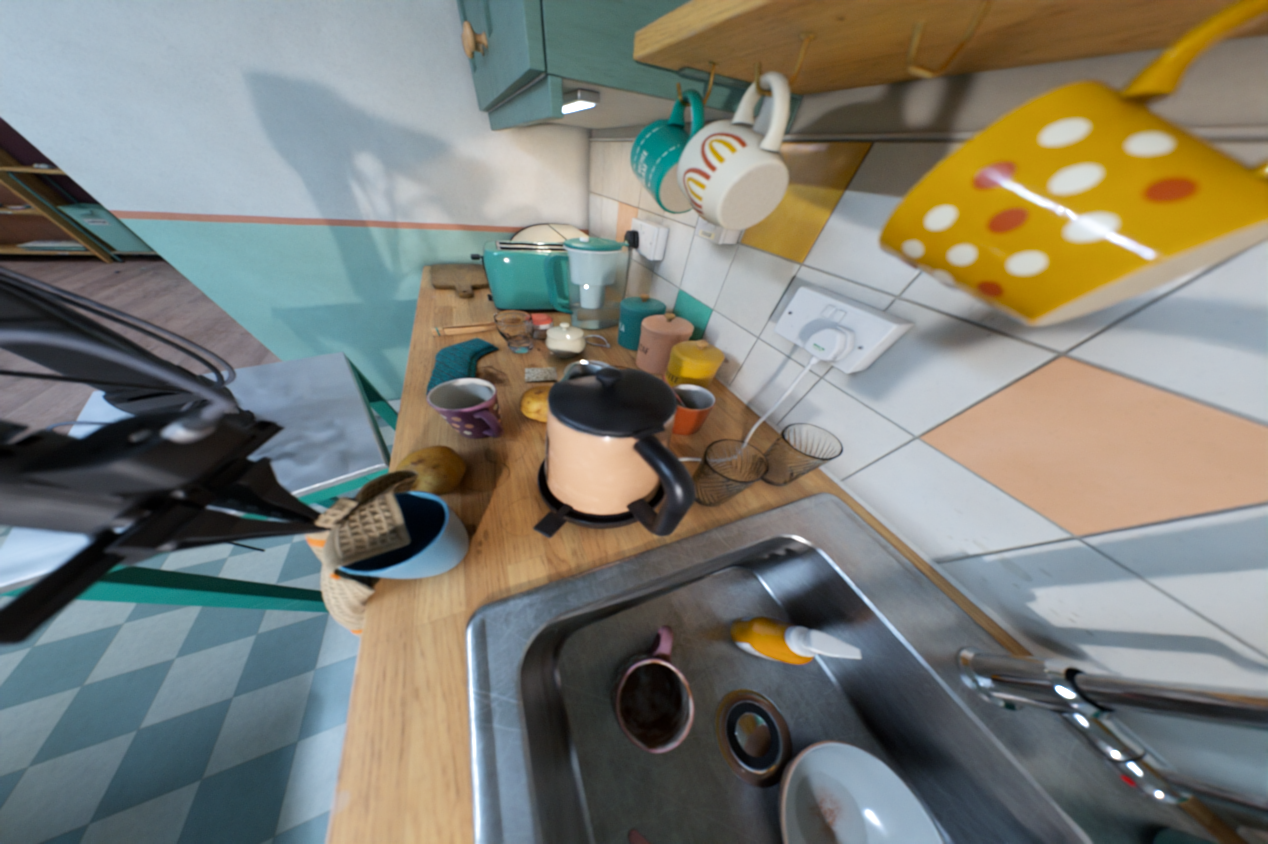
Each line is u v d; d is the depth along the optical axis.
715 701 0.374
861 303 0.371
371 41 0.699
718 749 0.343
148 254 3.003
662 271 0.774
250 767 0.692
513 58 0.383
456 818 0.206
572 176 1.028
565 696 0.365
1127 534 0.245
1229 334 0.191
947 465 0.341
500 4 0.398
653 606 0.449
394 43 0.711
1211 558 0.216
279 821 0.642
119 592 0.373
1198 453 0.210
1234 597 0.212
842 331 0.360
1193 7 0.150
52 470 0.125
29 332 0.114
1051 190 0.119
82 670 0.786
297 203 0.872
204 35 0.631
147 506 0.178
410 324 1.261
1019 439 0.285
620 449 0.259
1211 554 0.215
